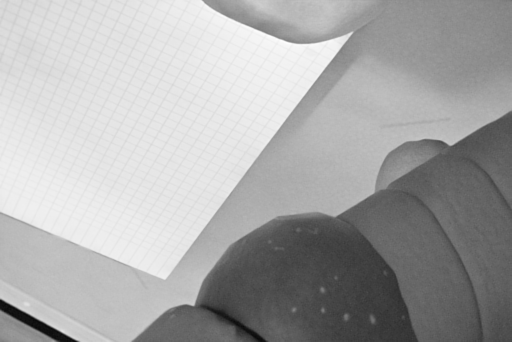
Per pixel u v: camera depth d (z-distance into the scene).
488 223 0.095
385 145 0.507
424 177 0.098
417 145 0.147
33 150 0.536
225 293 0.091
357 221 0.095
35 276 0.647
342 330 0.088
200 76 0.476
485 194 0.096
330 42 0.447
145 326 0.669
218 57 0.465
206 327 0.087
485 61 0.456
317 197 0.545
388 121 0.494
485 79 0.464
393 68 0.469
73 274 0.638
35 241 0.618
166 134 0.510
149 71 0.479
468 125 0.487
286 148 0.520
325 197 0.543
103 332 0.684
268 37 0.451
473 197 0.096
